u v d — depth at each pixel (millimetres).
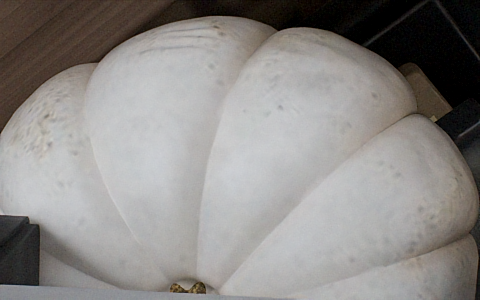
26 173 207
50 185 203
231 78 205
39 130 210
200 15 648
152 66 206
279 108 198
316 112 198
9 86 387
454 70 600
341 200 195
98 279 205
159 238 200
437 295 198
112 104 205
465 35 599
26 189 206
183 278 205
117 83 208
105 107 206
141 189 198
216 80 204
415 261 199
